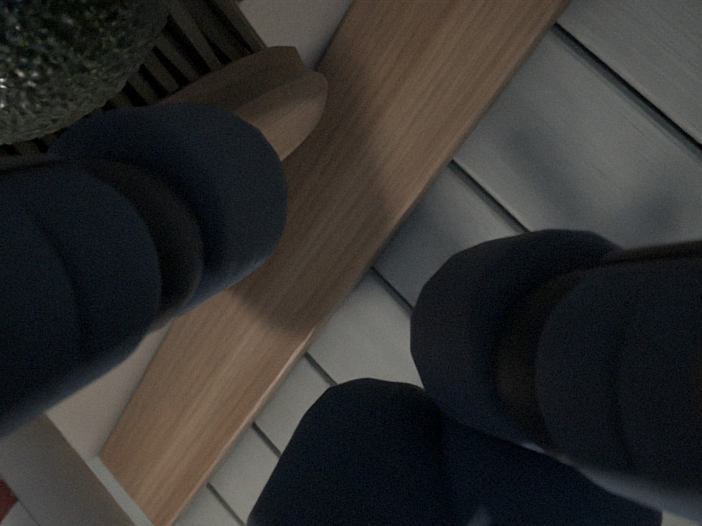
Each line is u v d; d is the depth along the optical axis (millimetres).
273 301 486
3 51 145
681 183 346
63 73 153
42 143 254
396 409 98
